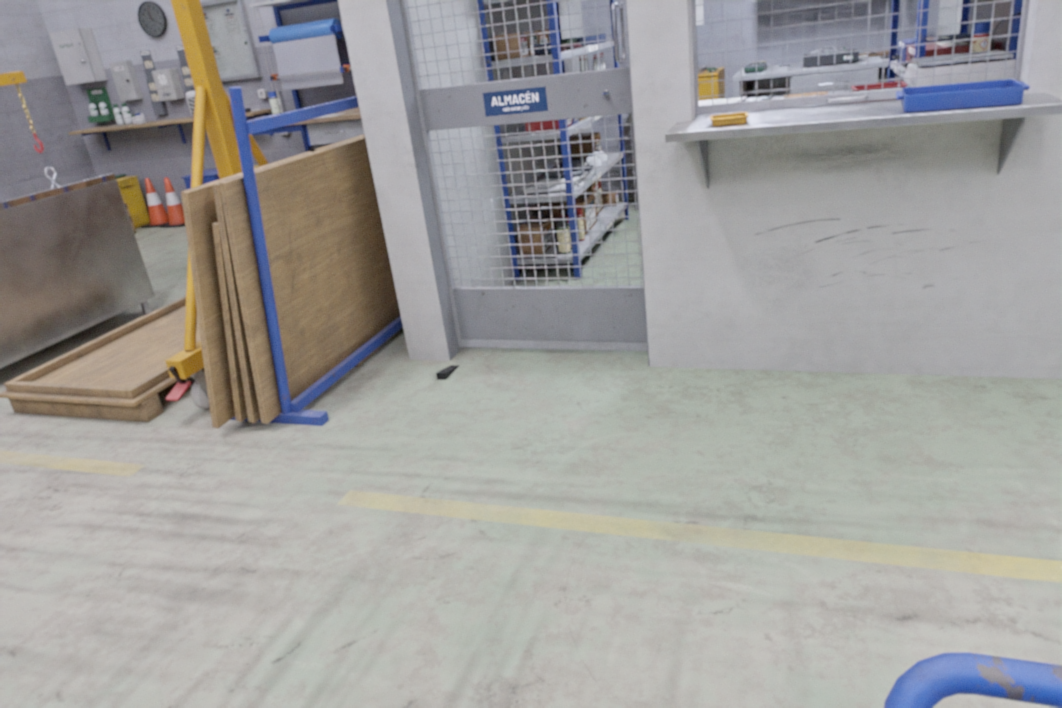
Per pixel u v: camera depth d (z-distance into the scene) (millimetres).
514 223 4348
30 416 3359
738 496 2180
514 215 4346
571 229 4107
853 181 2530
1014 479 2097
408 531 2219
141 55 6886
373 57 2900
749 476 2266
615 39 2641
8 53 6779
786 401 2658
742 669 1613
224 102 3195
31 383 3305
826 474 2227
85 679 1821
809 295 2731
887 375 2743
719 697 1555
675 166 2699
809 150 2535
